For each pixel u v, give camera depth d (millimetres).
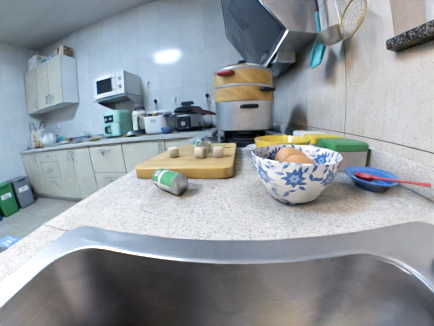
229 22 851
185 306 147
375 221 150
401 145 230
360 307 113
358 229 145
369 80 295
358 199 203
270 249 137
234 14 707
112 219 194
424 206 151
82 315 124
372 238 124
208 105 1944
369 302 107
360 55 306
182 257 134
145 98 2015
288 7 445
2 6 773
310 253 125
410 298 73
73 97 1976
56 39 1803
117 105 2071
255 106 591
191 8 1646
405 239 110
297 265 122
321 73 517
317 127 602
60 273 116
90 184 1792
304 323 140
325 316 134
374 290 105
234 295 136
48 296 97
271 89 601
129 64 1904
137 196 262
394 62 214
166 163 366
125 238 156
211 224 185
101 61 1912
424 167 172
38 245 130
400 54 196
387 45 199
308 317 137
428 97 161
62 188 1882
